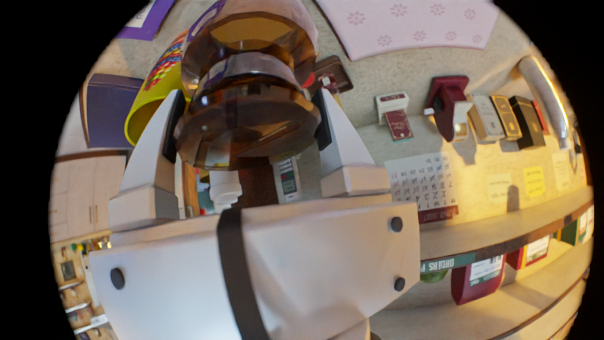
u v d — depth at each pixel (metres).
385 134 0.383
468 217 0.313
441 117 0.239
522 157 0.177
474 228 0.253
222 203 0.218
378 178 0.062
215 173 0.194
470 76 0.122
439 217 0.353
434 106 0.229
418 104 0.275
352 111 0.312
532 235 0.097
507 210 0.241
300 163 0.504
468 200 0.308
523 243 0.112
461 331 0.221
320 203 0.055
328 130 0.060
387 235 0.051
